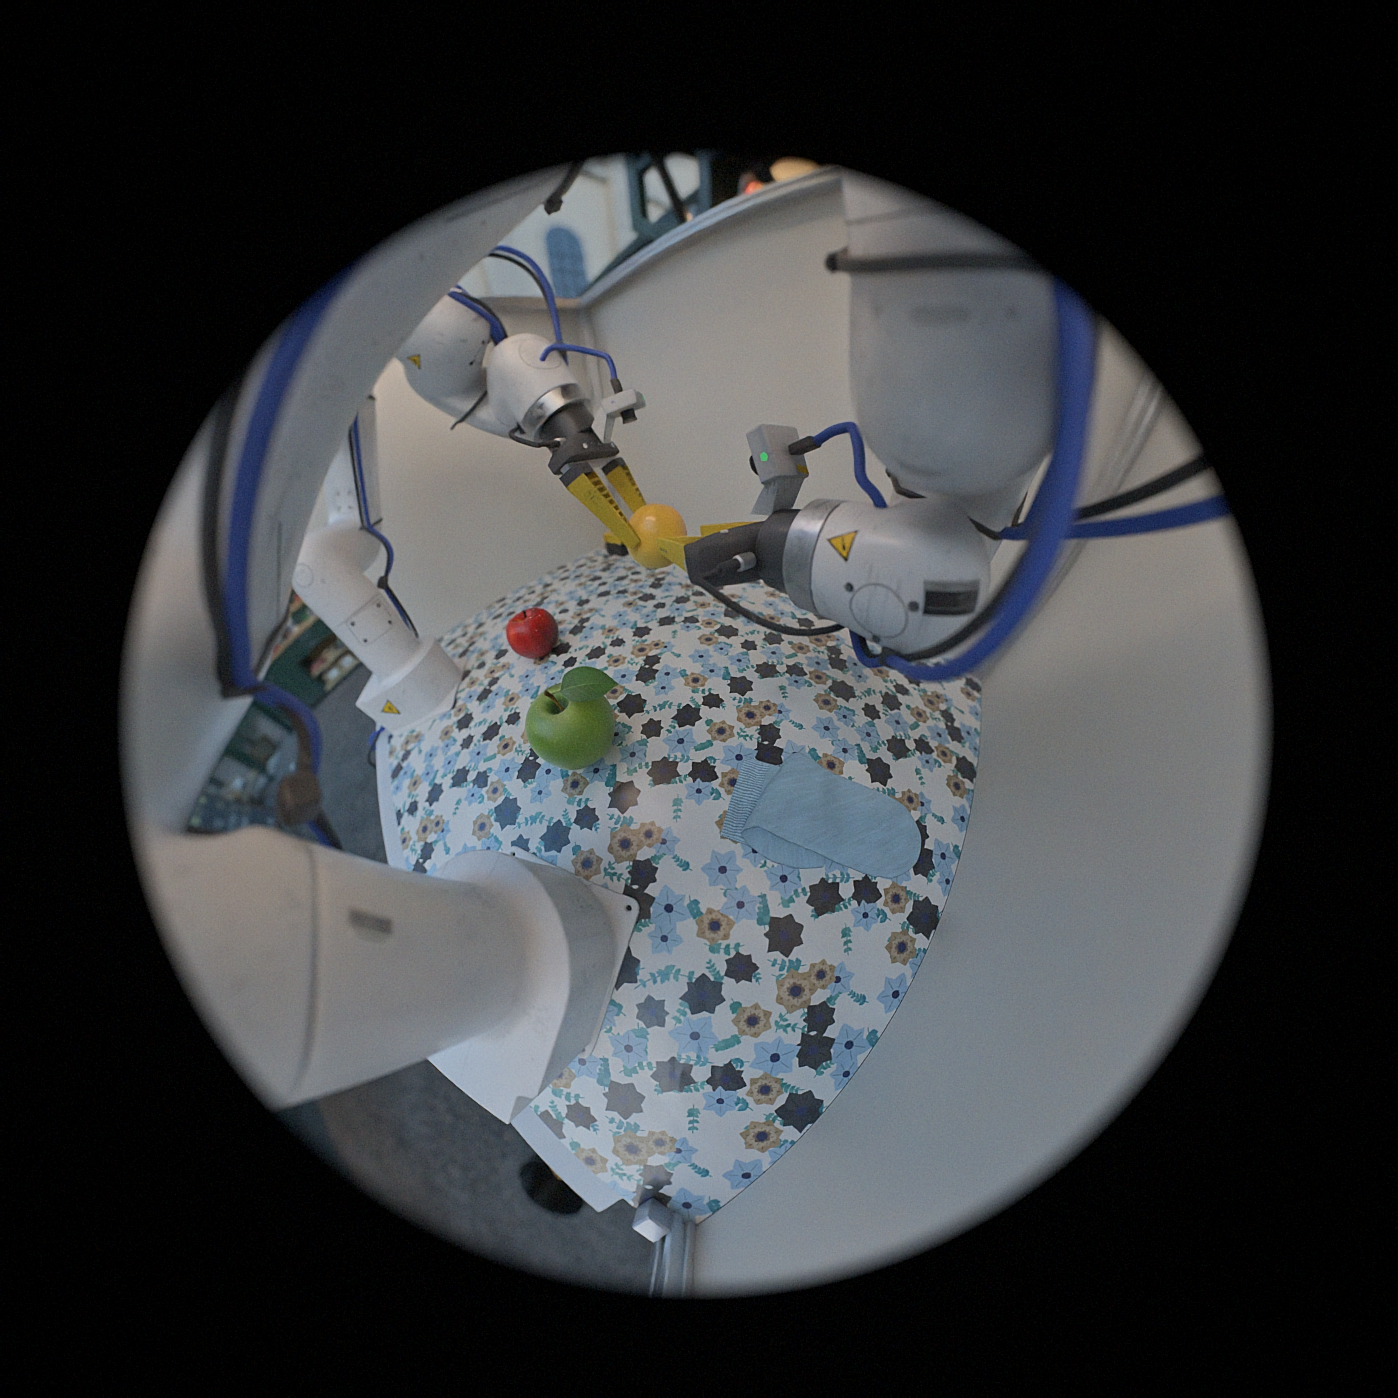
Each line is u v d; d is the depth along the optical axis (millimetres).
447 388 104
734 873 184
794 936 153
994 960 75
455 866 120
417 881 68
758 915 165
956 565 74
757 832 197
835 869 178
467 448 271
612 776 237
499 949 79
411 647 256
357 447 98
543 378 124
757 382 221
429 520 302
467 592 437
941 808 194
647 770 239
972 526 77
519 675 330
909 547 84
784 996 129
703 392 268
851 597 118
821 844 181
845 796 209
